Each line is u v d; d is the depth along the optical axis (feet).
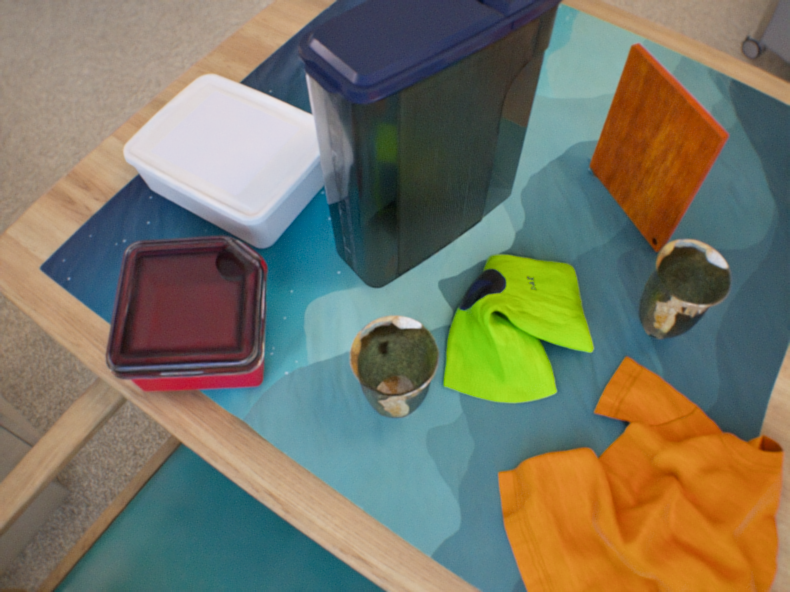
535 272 2.325
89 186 2.718
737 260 2.527
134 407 4.811
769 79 3.110
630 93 2.309
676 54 3.179
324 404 2.216
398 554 1.966
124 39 7.062
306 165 2.439
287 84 3.029
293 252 2.535
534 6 1.775
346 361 2.299
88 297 2.429
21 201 5.847
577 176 2.741
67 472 4.537
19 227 2.607
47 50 7.012
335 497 2.056
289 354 2.291
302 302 2.421
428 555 1.962
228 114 2.596
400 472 2.097
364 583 2.823
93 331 2.356
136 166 2.474
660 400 2.191
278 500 2.049
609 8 3.371
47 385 4.890
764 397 2.223
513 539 1.974
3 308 5.245
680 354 2.313
